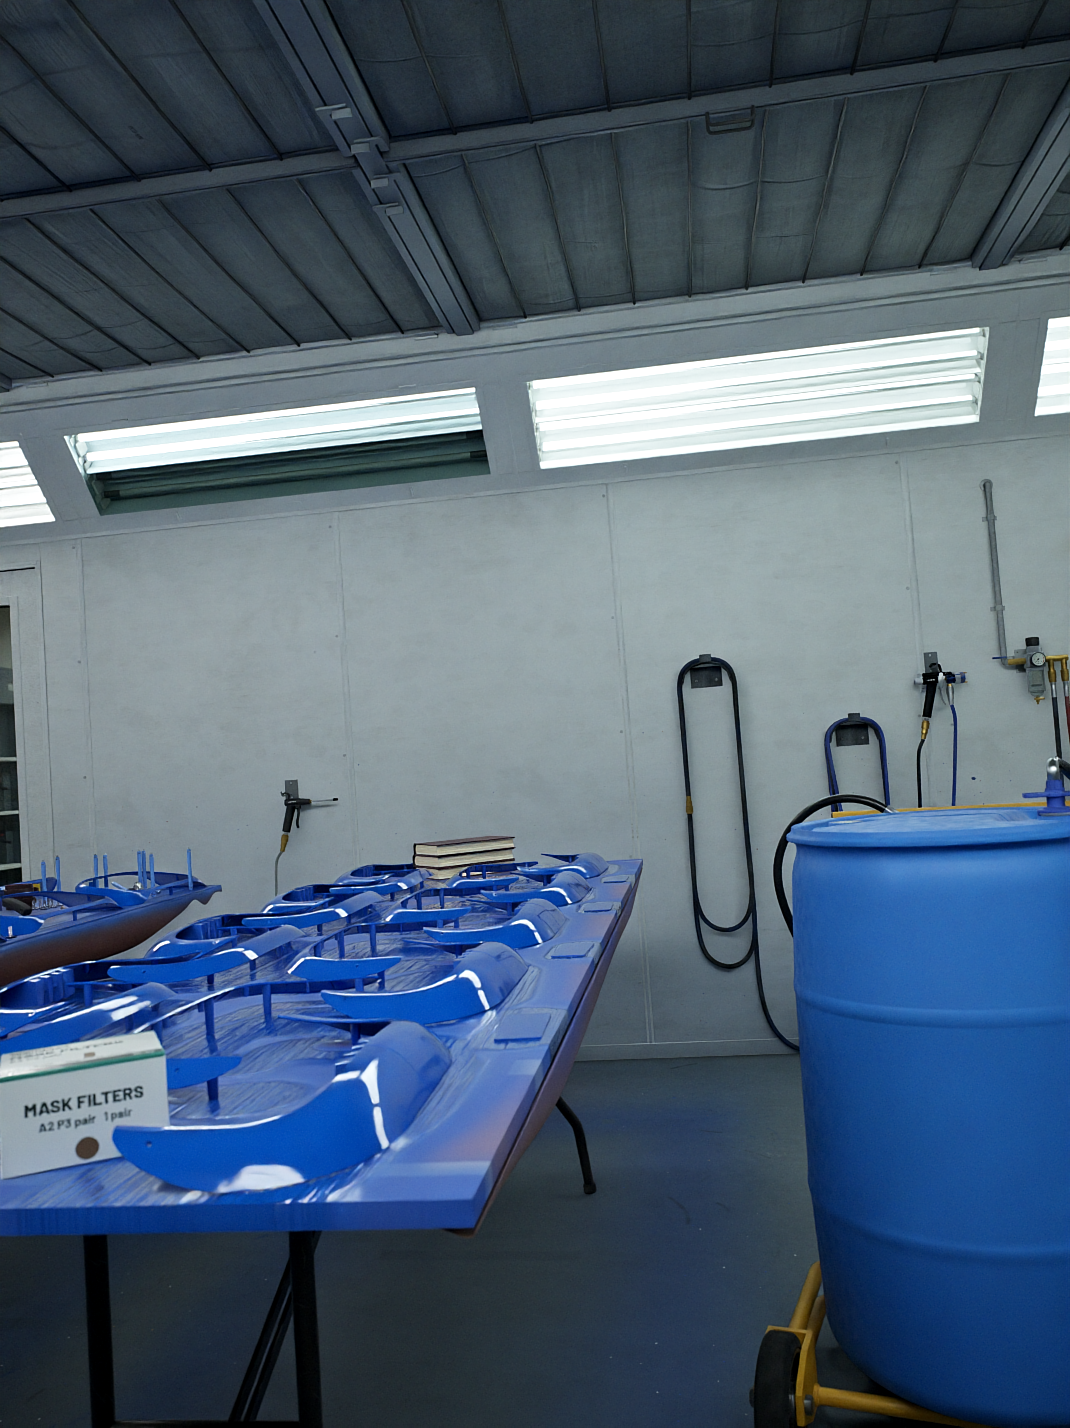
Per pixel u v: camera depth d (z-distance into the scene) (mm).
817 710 3856
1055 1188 1514
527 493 4031
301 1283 1163
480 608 4036
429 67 2282
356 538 4112
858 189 2903
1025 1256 1509
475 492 4048
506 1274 2297
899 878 1599
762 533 3908
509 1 2123
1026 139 2748
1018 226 3164
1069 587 3760
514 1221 2562
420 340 3684
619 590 3966
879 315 3559
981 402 3723
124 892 2862
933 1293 1558
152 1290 2341
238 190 2722
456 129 2534
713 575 3926
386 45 2219
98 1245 1198
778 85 2448
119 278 3137
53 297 3213
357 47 2226
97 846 4200
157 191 2640
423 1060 1010
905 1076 1580
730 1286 2177
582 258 3227
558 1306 2146
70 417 3942
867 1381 1821
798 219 3069
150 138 2478
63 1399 1942
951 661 3802
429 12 2132
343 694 4090
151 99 2333
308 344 3710
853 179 2855
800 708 3864
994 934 1543
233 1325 2163
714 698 3907
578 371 3727
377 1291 2262
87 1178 821
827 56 2350
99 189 2661
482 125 2525
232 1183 772
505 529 4036
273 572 4151
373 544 4102
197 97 2347
